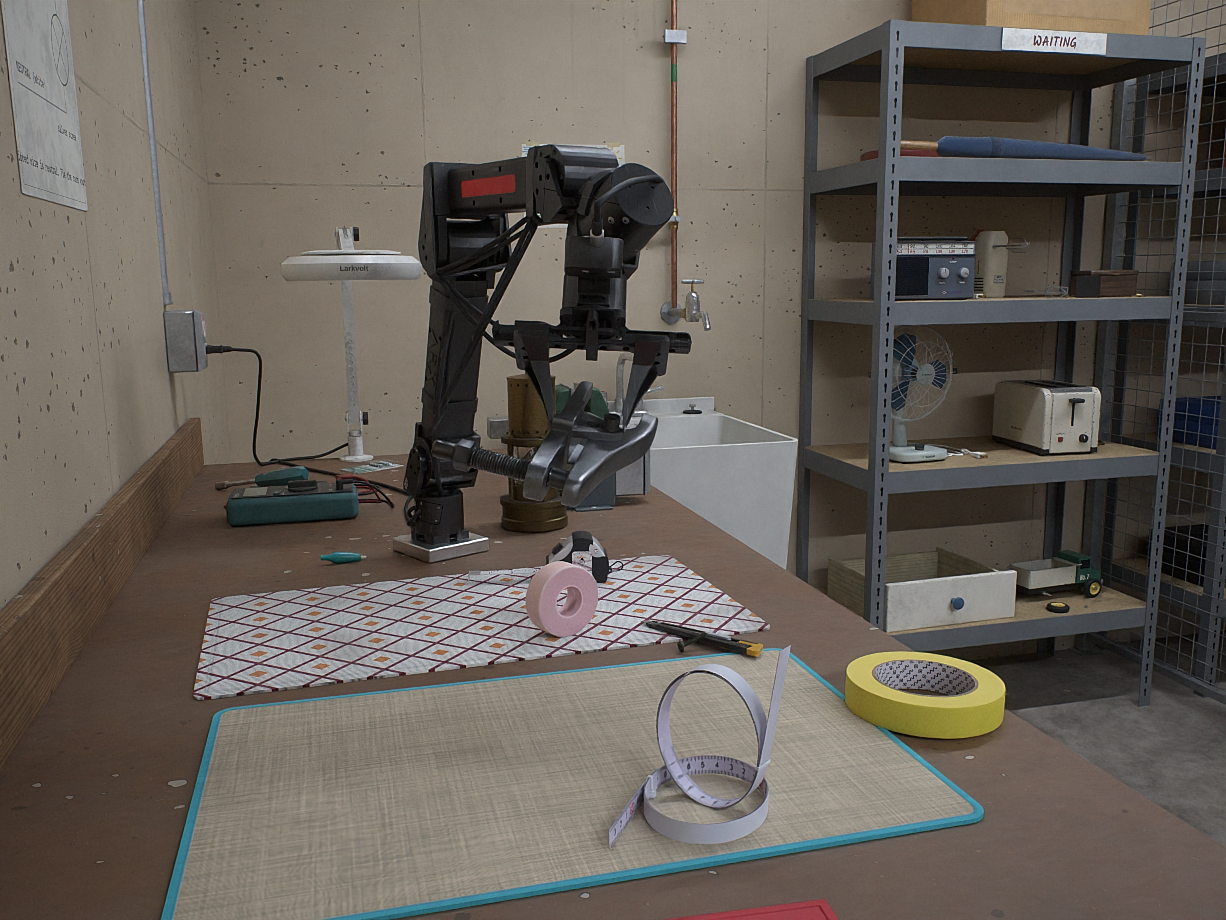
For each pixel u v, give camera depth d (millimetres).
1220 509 2928
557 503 1432
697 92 2868
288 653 970
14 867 625
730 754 755
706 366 3011
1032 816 671
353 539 1403
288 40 2577
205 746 777
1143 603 3031
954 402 3247
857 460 2874
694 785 699
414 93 2675
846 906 577
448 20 2667
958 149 2655
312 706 848
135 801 702
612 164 970
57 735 806
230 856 628
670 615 1067
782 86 2928
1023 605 3025
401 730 801
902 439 2915
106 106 1382
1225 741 2821
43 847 646
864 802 684
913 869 612
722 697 857
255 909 575
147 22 1774
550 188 949
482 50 2701
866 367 3146
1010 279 3224
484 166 1076
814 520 3189
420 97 2681
